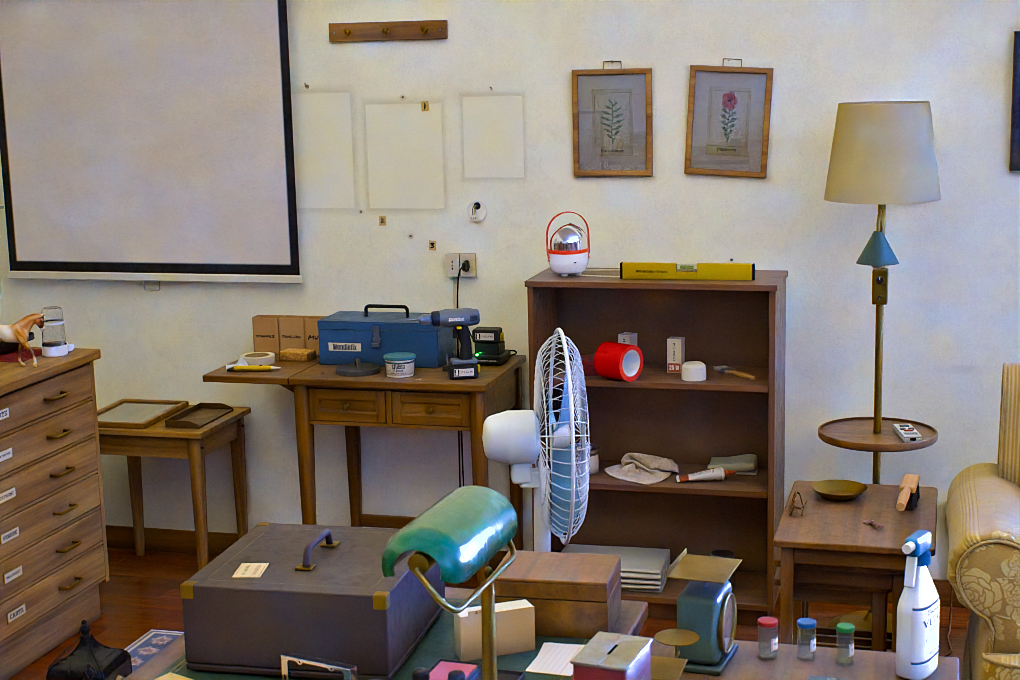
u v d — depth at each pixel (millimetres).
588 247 4772
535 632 2614
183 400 5444
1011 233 4591
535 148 4936
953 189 4613
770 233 4783
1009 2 4477
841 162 4336
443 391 4674
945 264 4659
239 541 2684
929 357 4721
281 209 5162
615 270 4850
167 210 5276
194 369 5410
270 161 5141
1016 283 4613
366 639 2414
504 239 5019
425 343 4857
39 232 5426
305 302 5249
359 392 4748
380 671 2419
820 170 4708
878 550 3700
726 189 4795
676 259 4878
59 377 4599
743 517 4942
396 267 5137
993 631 3402
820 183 4715
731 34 4706
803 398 4849
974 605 3405
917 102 4429
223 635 2468
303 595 2424
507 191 4987
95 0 5207
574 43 4841
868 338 4761
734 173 4762
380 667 2417
